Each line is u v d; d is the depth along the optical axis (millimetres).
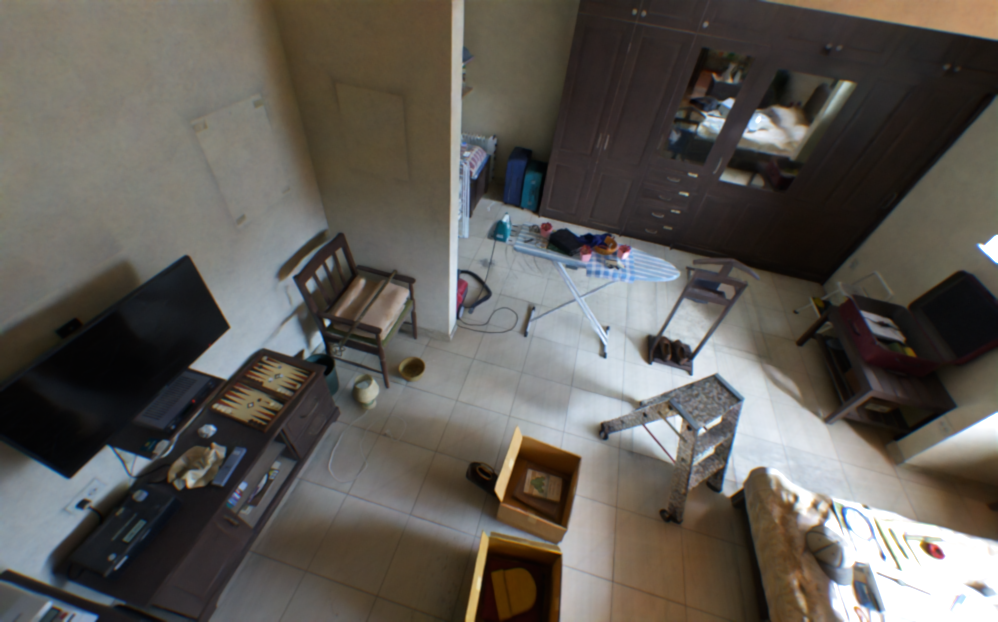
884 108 3283
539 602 2047
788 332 3814
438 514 2339
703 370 3355
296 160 2283
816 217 3993
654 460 2729
